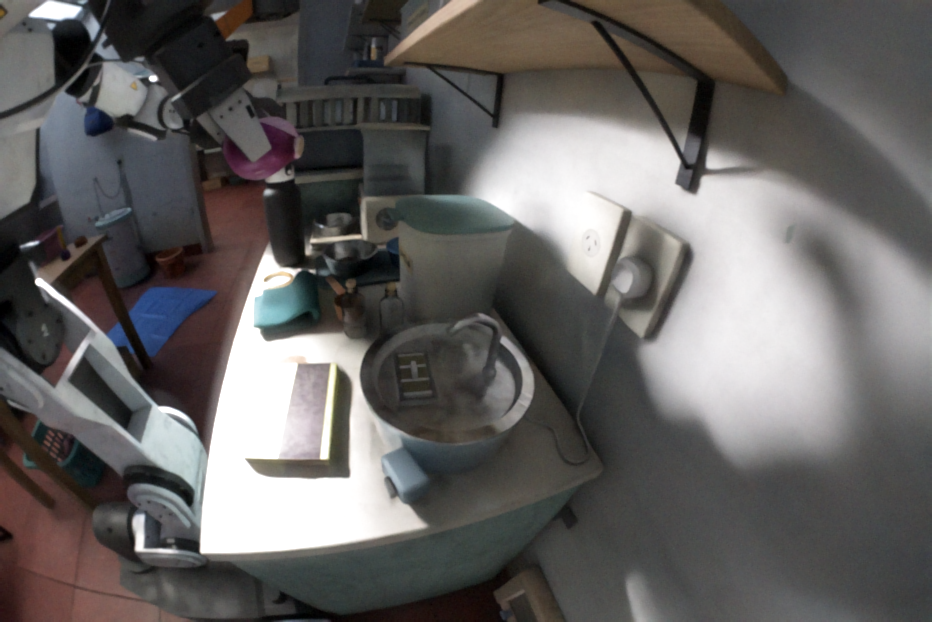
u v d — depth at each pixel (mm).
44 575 366
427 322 456
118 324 1585
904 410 67
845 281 118
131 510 527
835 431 124
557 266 478
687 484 272
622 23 140
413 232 462
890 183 65
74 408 250
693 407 271
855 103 70
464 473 366
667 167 264
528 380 379
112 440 319
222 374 1408
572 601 471
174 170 1971
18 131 118
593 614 407
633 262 295
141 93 374
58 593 356
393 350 425
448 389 378
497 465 377
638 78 173
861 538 75
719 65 139
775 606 130
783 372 176
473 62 419
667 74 225
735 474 216
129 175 1803
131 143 1668
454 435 311
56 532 531
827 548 103
